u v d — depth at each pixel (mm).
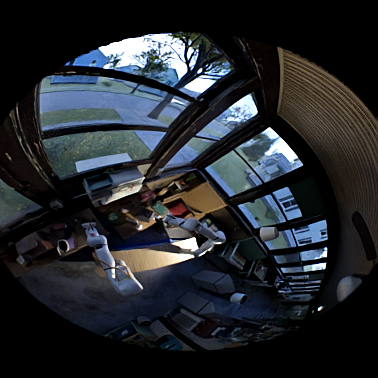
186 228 590
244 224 1909
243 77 236
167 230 1941
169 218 710
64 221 553
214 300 1299
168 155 920
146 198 1284
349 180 375
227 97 386
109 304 482
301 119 519
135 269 741
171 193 2483
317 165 839
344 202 567
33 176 183
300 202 1193
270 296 2048
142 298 841
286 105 497
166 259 982
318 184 923
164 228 1931
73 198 640
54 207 367
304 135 741
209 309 662
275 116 846
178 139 724
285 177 1222
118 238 1368
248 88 311
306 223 1195
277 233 1373
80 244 548
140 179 852
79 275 621
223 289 1036
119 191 799
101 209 907
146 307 712
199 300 938
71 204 616
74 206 628
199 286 1464
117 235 1386
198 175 2027
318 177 888
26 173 141
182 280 1423
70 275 528
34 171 175
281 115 783
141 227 1058
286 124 831
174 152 920
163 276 1327
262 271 1834
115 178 708
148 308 707
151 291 1017
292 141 914
